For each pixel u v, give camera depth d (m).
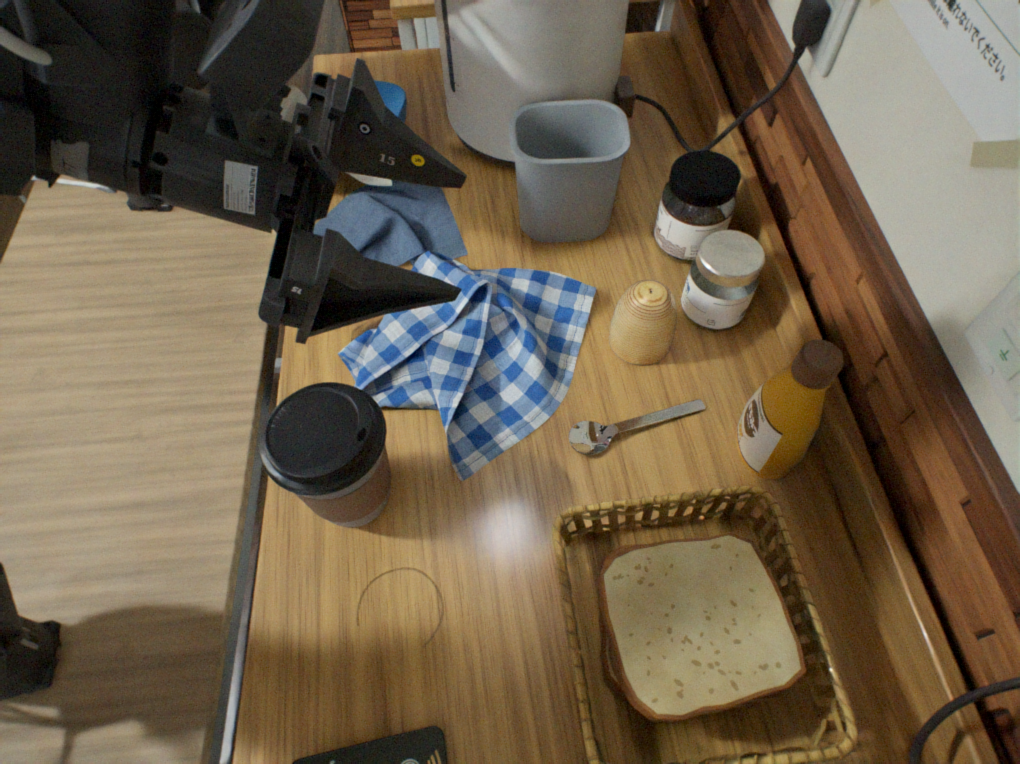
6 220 1.994
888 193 0.548
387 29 1.709
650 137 0.853
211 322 0.794
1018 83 0.411
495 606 0.554
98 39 0.280
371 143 0.400
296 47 0.274
